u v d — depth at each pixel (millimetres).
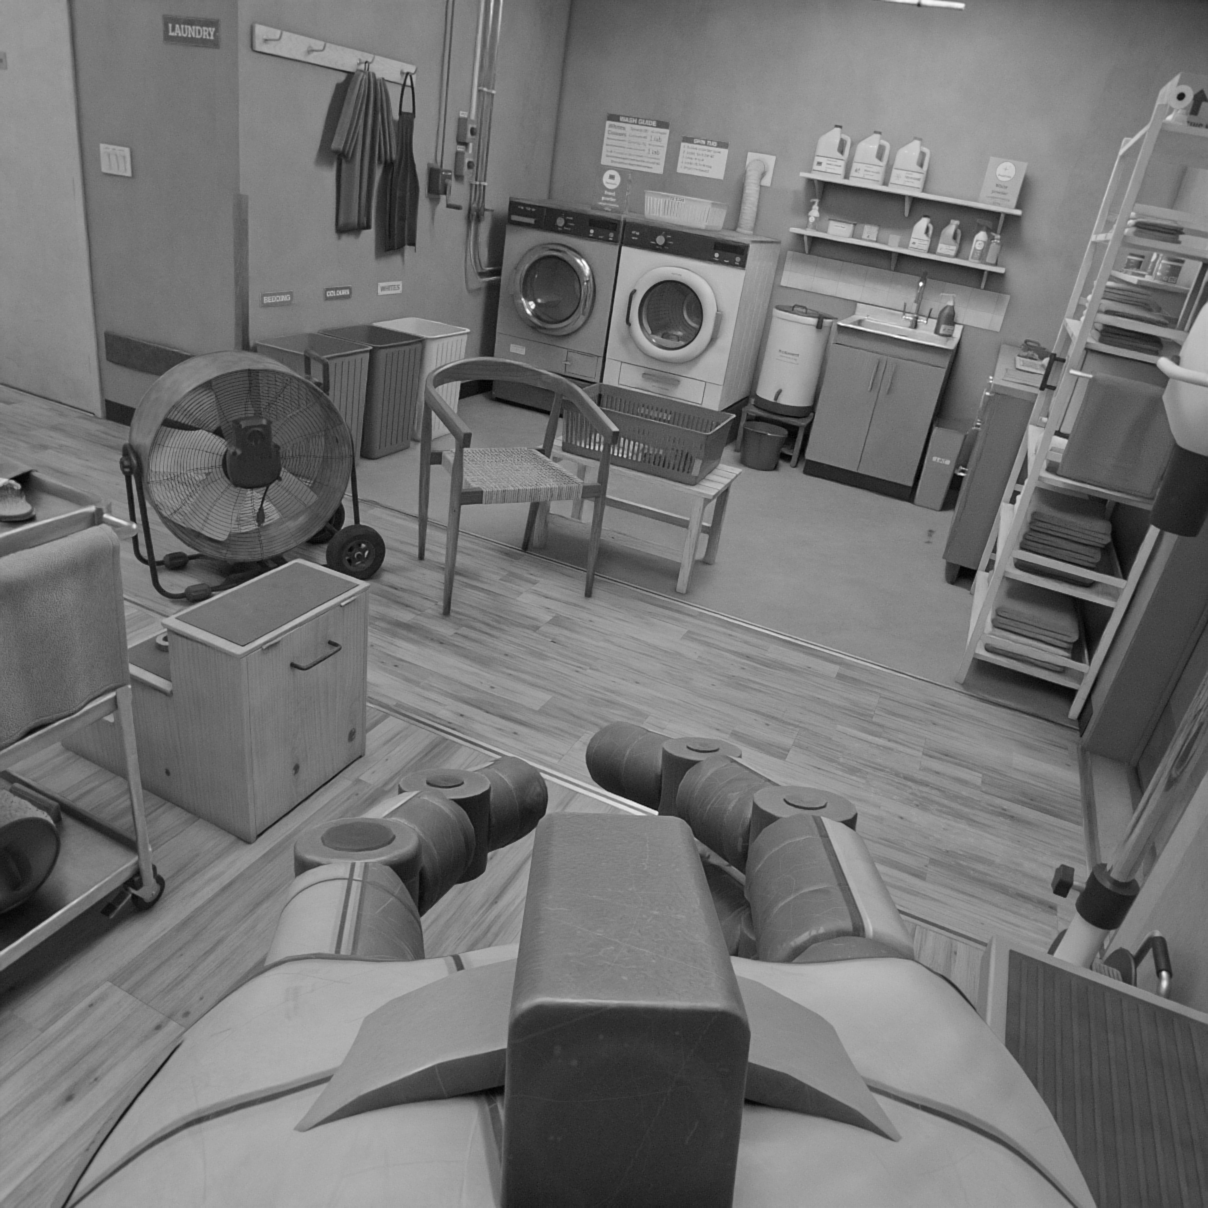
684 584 3400
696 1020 51
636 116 5299
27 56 3649
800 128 4971
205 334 3795
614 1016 51
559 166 5594
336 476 3049
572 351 5209
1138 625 2631
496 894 1898
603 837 75
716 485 3324
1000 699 3034
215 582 2937
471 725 2440
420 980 79
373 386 4075
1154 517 1213
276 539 2914
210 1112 67
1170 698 2632
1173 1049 687
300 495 3013
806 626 3321
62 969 1559
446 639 2837
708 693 2783
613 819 79
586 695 2667
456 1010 67
